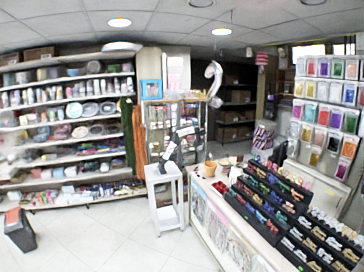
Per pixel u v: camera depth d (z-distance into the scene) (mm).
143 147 2194
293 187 895
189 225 2067
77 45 1972
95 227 1918
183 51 2699
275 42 2075
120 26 1509
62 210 2127
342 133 1270
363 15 735
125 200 2544
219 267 1370
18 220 1246
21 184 1804
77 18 1124
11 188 1998
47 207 1951
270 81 3172
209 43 2509
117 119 2445
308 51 2469
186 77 2850
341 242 540
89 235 1768
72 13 1003
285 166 2013
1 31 866
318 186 1565
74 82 2174
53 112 1872
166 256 1590
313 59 1453
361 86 1028
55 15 955
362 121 1066
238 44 2478
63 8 888
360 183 1206
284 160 2019
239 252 1078
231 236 1174
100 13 1128
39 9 788
